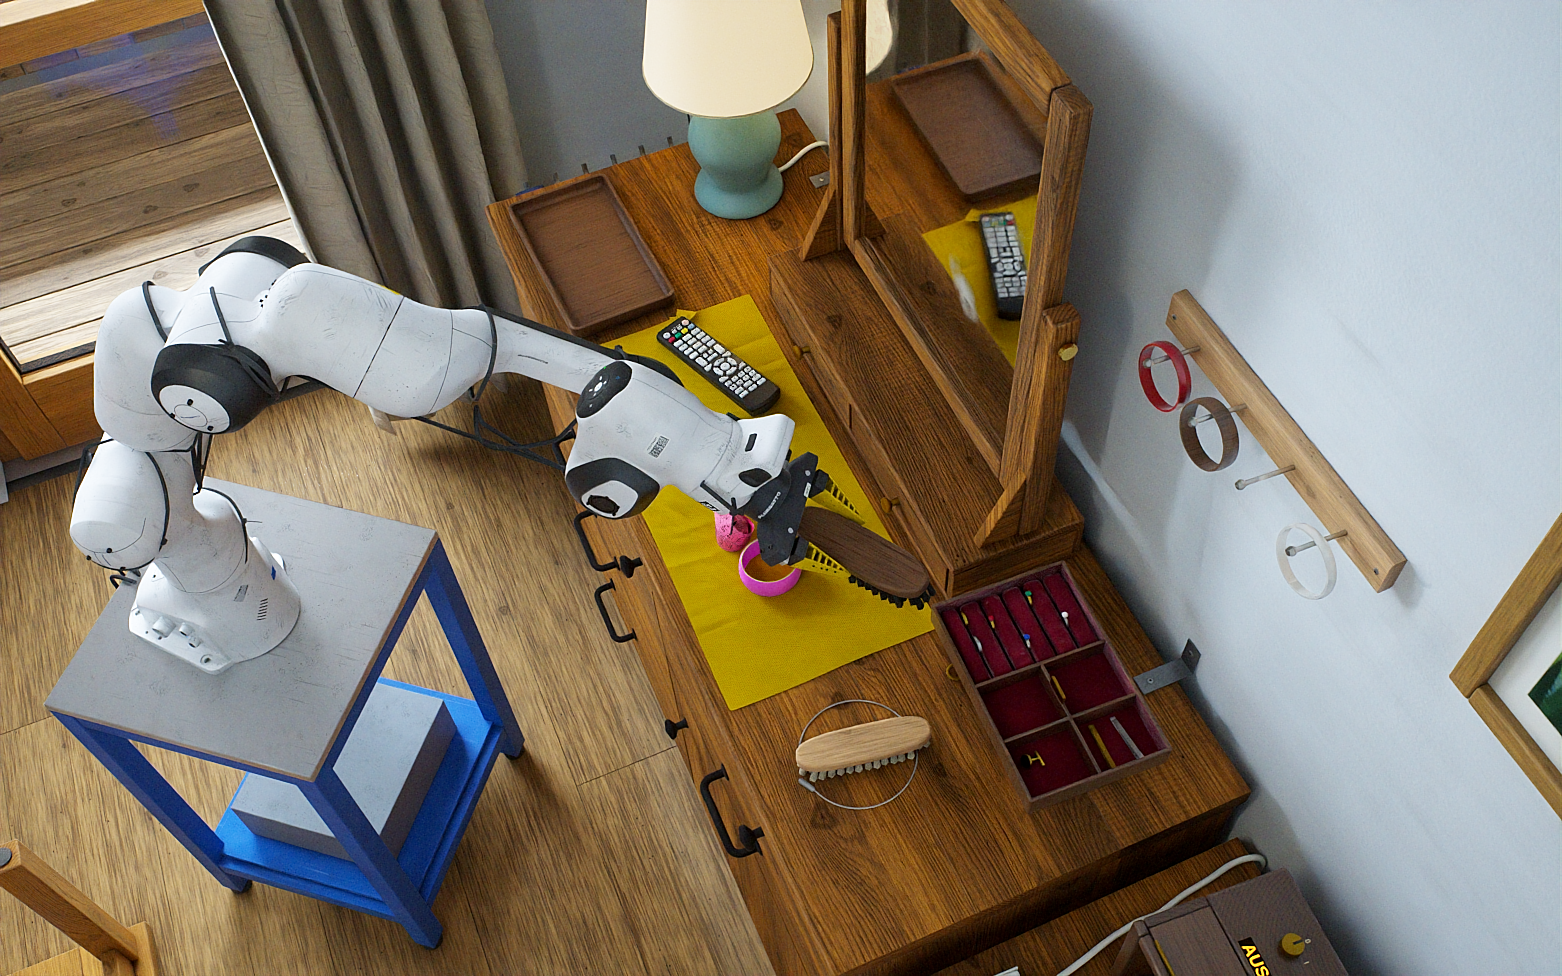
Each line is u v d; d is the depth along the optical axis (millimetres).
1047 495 1626
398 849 2320
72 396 2904
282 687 1903
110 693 1908
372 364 1383
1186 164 1295
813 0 2047
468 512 2882
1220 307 1327
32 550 2872
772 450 1403
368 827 2026
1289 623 1413
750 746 1629
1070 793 1474
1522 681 1097
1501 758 1171
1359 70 1039
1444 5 942
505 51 2608
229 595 1840
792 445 1862
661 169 2160
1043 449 1546
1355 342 1156
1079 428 1714
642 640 2389
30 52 2352
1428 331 1069
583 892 2435
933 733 1629
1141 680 1654
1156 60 1281
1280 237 1201
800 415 1888
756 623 1717
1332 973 1404
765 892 1951
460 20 2370
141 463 1634
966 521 1691
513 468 2938
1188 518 1535
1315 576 1338
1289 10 1088
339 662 1920
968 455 1744
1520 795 1164
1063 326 1388
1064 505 1698
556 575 2791
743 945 2374
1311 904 1586
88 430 2986
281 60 2230
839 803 1587
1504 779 1177
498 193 2685
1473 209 982
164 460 1651
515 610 2750
